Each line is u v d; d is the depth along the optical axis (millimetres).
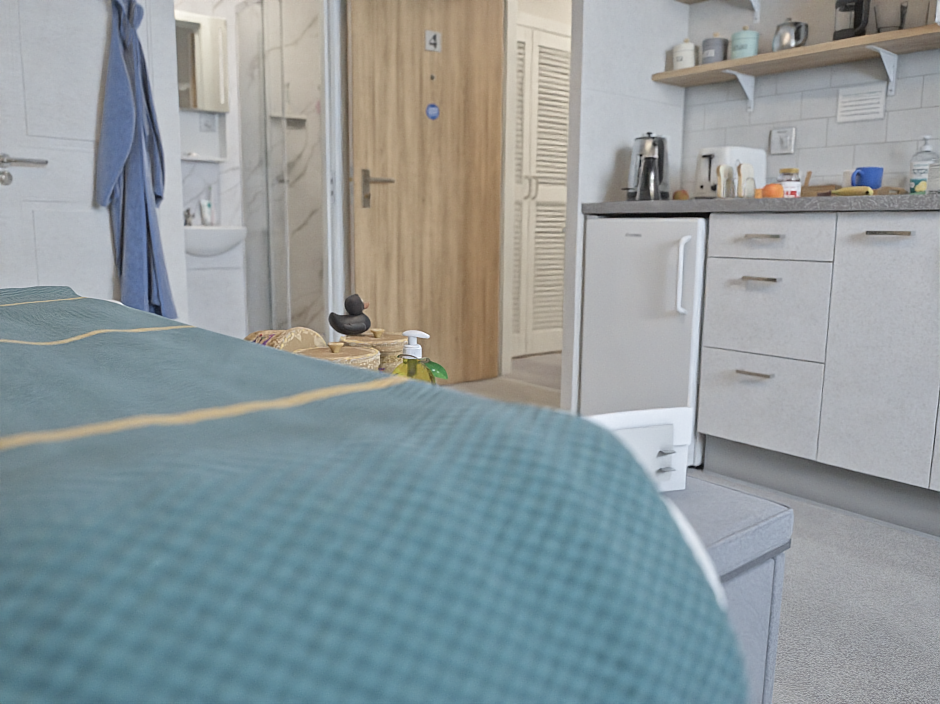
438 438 418
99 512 298
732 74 2727
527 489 394
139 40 2722
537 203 4662
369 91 3372
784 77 2675
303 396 577
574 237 2729
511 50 3890
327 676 287
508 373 4177
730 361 2324
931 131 2323
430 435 421
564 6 4595
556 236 4805
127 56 2679
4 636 249
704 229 2360
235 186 4246
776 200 2131
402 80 3466
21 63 2499
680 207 2384
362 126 3374
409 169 3553
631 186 2664
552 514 388
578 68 2637
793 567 1796
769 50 2717
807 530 2021
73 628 256
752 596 904
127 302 2722
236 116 4196
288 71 4353
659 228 2460
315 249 4615
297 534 321
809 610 1590
